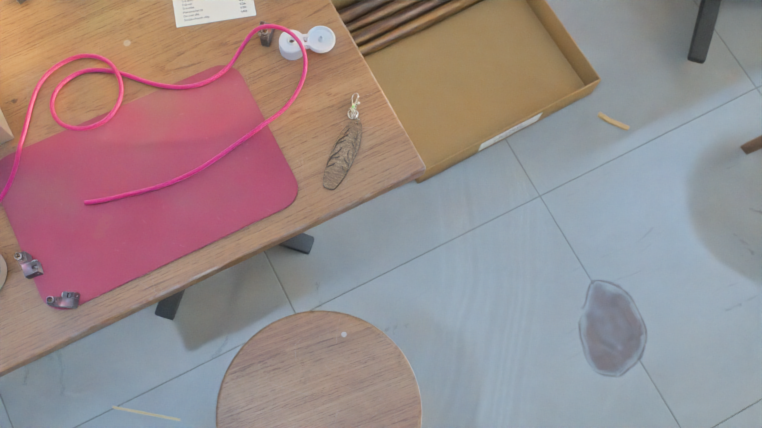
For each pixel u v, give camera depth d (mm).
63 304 853
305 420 1067
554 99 1712
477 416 1515
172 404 1498
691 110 1723
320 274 1582
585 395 1536
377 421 1070
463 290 1585
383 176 929
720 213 1656
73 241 887
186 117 936
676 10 1794
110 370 1511
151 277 883
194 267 888
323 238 1604
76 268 878
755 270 1624
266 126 937
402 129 947
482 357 1548
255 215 905
